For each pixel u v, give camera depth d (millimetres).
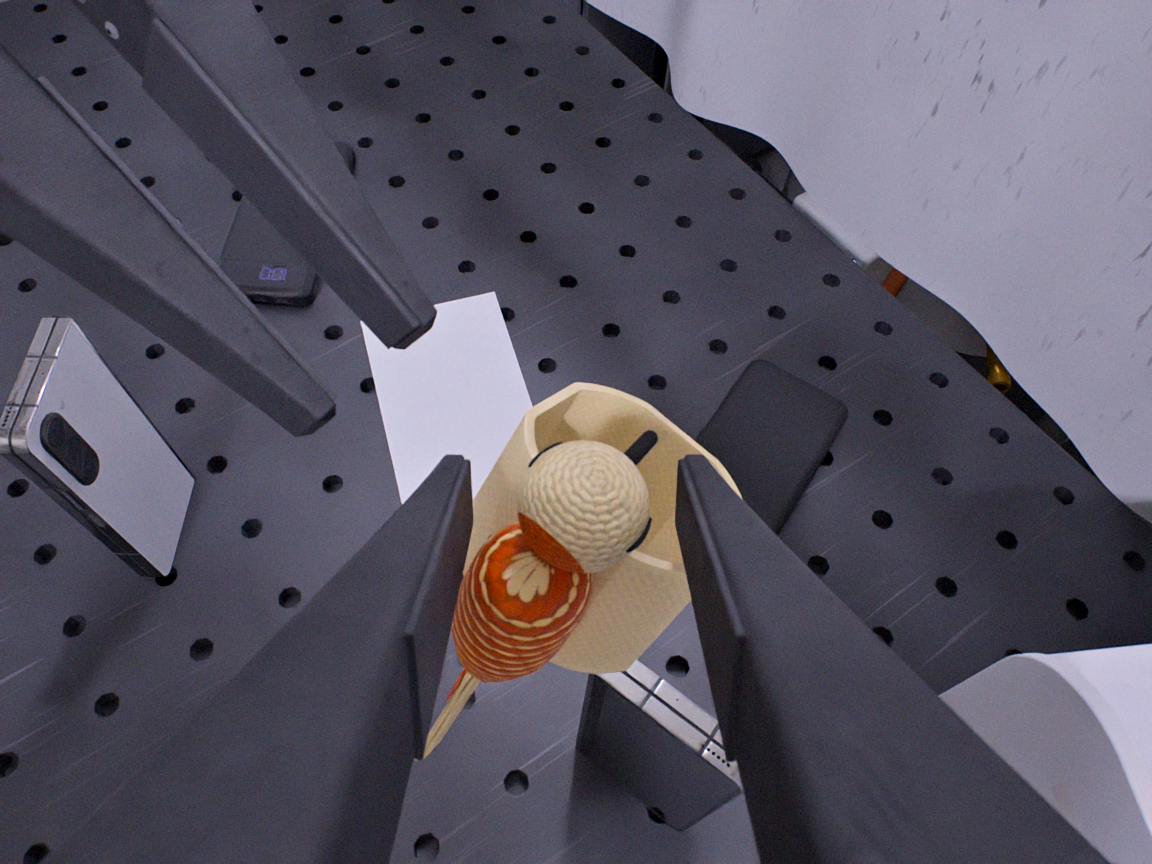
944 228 550
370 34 721
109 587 470
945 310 1103
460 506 136
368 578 107
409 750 99
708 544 118
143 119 662
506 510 155
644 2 706
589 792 421
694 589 129
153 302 116
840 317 576
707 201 629
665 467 185
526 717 439
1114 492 511
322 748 77
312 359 550
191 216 612
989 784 72
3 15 725
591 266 595
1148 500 494
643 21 720
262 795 71
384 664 90
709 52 630
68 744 428
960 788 72
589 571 127
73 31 716
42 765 423
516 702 443
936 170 530
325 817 70
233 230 585
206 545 484
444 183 633
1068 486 514
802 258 603
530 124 668
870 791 71
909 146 536
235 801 71
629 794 421
